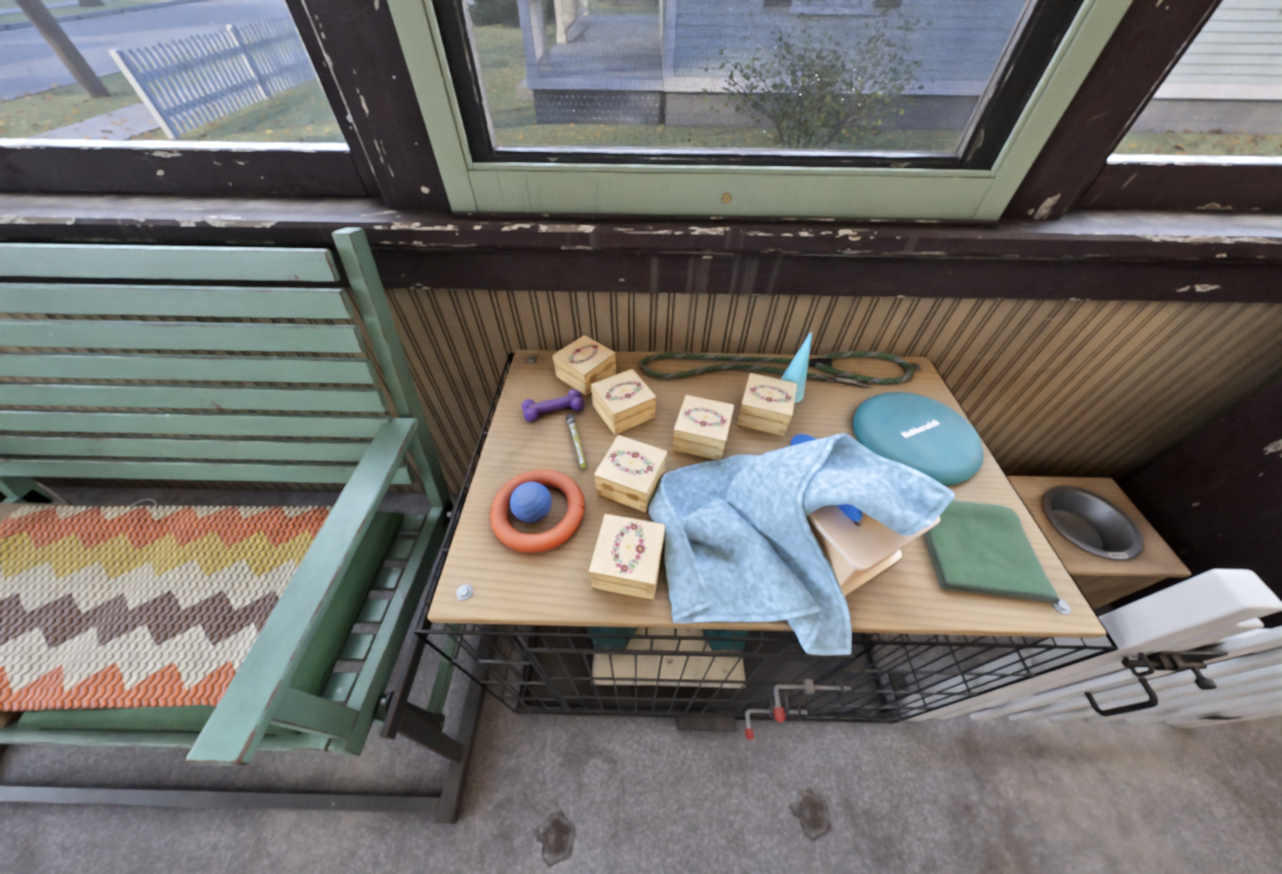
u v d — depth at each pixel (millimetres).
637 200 722
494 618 561
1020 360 987
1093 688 753
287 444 843
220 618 729
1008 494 691
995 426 1155
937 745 1020
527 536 610
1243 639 564
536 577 597
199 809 937
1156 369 998
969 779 979
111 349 1018
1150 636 544
